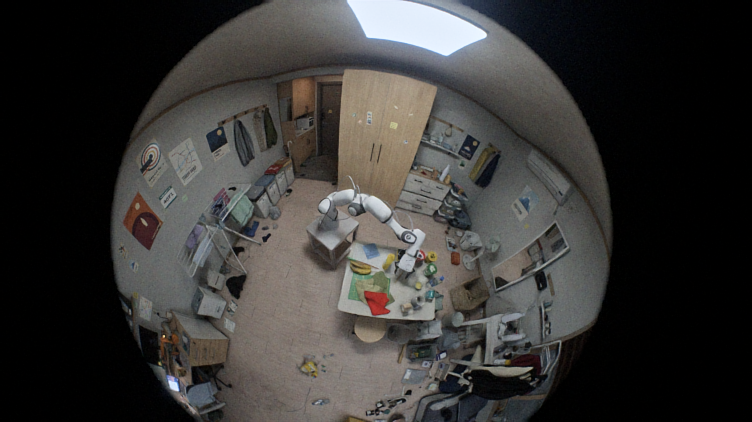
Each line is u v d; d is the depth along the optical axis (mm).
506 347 568
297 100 1646
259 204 1816
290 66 763
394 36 193
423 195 2369
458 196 1898
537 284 672
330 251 1358
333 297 1573
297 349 1126
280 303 1411
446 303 1627
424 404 664
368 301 926
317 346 1195
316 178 2856
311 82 1654
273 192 2116
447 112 1278
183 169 529
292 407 589
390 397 841
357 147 1589
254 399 479
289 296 1486
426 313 917
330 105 2365
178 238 629
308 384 870
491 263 1702
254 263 1629
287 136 2174
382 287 1002
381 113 1175
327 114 2570
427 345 1275
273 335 1157
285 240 1920
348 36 265
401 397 827
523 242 1089
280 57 421
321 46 387
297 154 2540
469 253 2182
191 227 827
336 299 1564
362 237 2116
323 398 776
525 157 928
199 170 769
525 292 858
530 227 977
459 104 1099
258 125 1403
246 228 1808
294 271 1683
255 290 1423
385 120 1239
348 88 959
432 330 1337
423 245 2162
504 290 1256
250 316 1209
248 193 1702
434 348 1168
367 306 925
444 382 840
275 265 1680
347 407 726
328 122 2755
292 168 2499
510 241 1357
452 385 735
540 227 793
